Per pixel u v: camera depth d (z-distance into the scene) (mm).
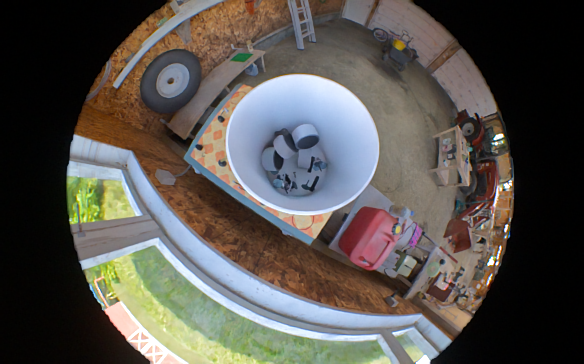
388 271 863
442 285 642
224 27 689
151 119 872
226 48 1058
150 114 817
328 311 367
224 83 1111
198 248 376
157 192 394
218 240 475
